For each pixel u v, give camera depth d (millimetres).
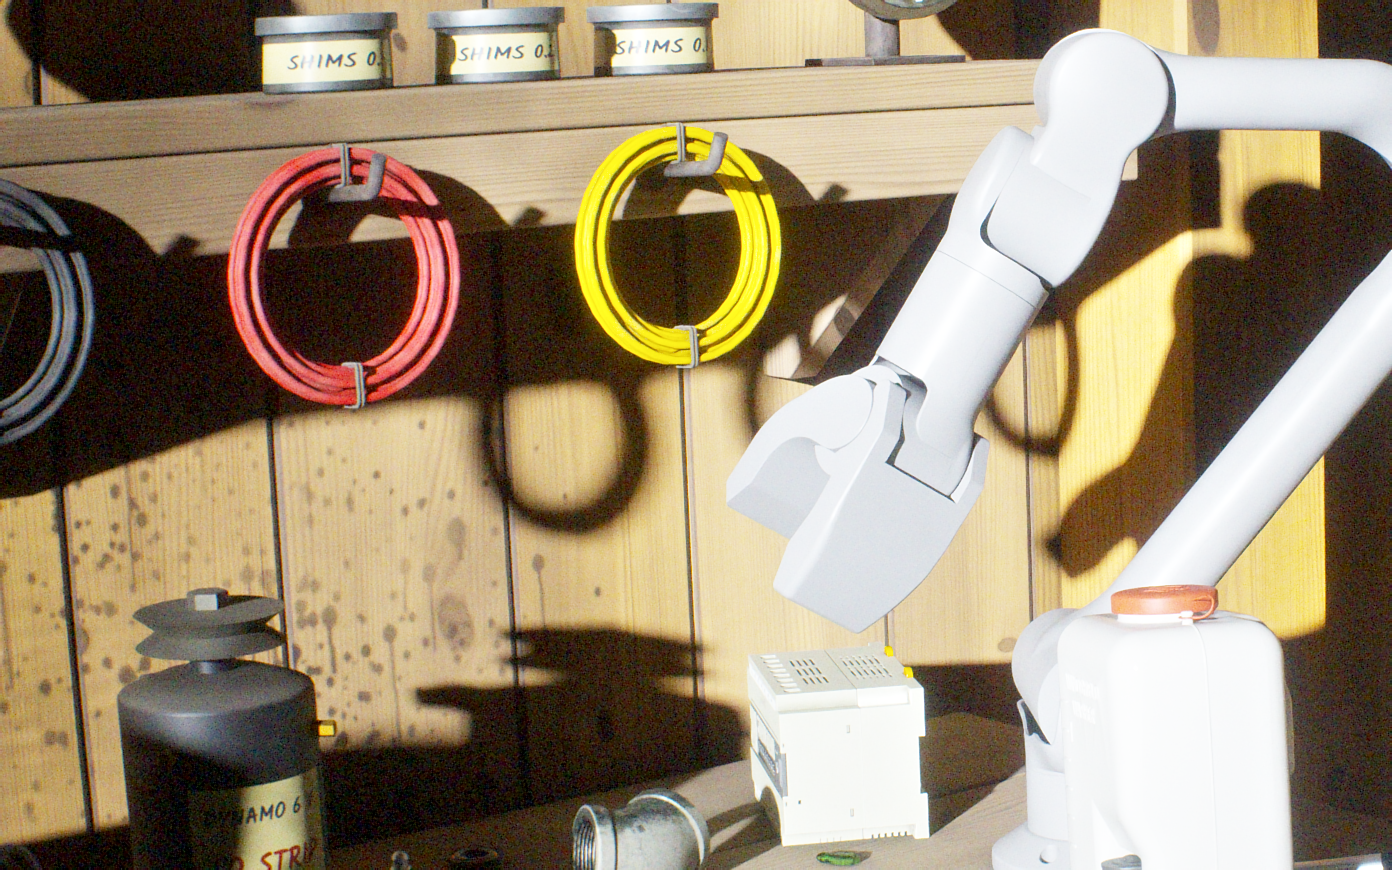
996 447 1951
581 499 1722
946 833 1618
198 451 1538
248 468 1561
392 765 1639
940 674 1931
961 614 1940
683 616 1781
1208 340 1887
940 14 1887
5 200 1196
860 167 1568
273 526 1576
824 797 1590
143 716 1308
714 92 1496
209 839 1310
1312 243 1950
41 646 1476
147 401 1514
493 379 1671
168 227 1283
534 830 1629
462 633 1668
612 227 1723
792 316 1776
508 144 1411
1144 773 1317
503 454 1686
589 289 1418
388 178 1332
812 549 1449
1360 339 1526
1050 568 1997
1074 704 1388
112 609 1505
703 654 1793
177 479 1530
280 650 1583
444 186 1387
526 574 1697
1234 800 1329
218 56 1528
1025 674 1537
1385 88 1517
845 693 1597
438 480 1649
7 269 1227
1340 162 2170
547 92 1424
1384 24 2194
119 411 1502
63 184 1243
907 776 1602
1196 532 1524
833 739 1588
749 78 1511
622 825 1474
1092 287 1938
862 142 1568
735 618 1808
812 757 1586
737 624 1810
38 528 1471
